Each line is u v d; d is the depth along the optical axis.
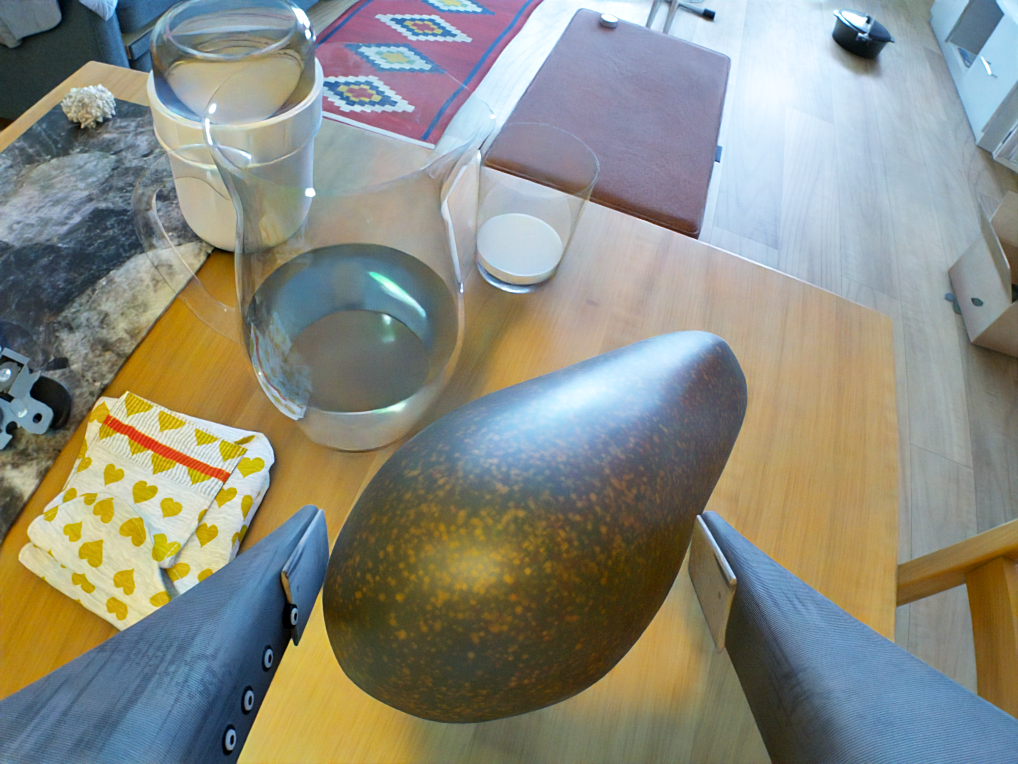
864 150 2.046
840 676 0.076
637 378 0.132
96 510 0.307
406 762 0.287
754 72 2.214
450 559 0.100
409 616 0.099
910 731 0.065
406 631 0.099
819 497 0.398
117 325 0.391
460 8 2.146
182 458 0.340
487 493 0.104
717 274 0.496
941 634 1.129
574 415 0.118
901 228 1.829
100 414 0.345
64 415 0.344
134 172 0.469
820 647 0.082
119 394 0.369
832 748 0.067
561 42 1.347
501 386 0.411
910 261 1.746
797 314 0.485
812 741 0.071
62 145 0.478
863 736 0.066
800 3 2.731
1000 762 0.058
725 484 0.394
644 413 0.123
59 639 0.288
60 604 0.297
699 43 2.271
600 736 0.305
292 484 0.356
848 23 2.433
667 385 0.133
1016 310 1.465
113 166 0.470
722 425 0.142
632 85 1.283
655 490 0.114
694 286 0.484
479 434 0.114
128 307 0.400
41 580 0.302
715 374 0.145
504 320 0.440
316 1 1.961
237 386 0.384
